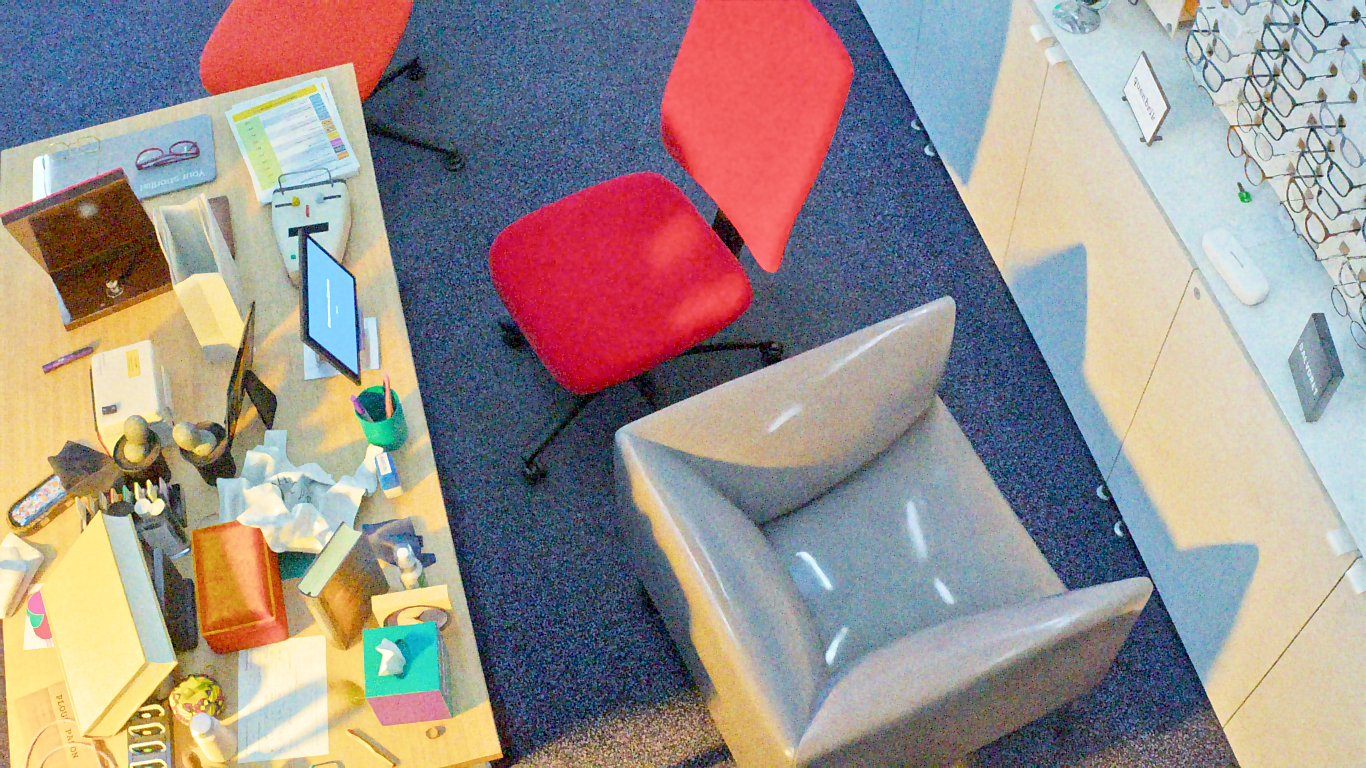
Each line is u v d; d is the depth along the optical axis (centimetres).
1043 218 313.1
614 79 410.1
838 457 269.2
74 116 410.6
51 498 249.4
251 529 237.3
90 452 257.7
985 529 272.4
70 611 229.8
